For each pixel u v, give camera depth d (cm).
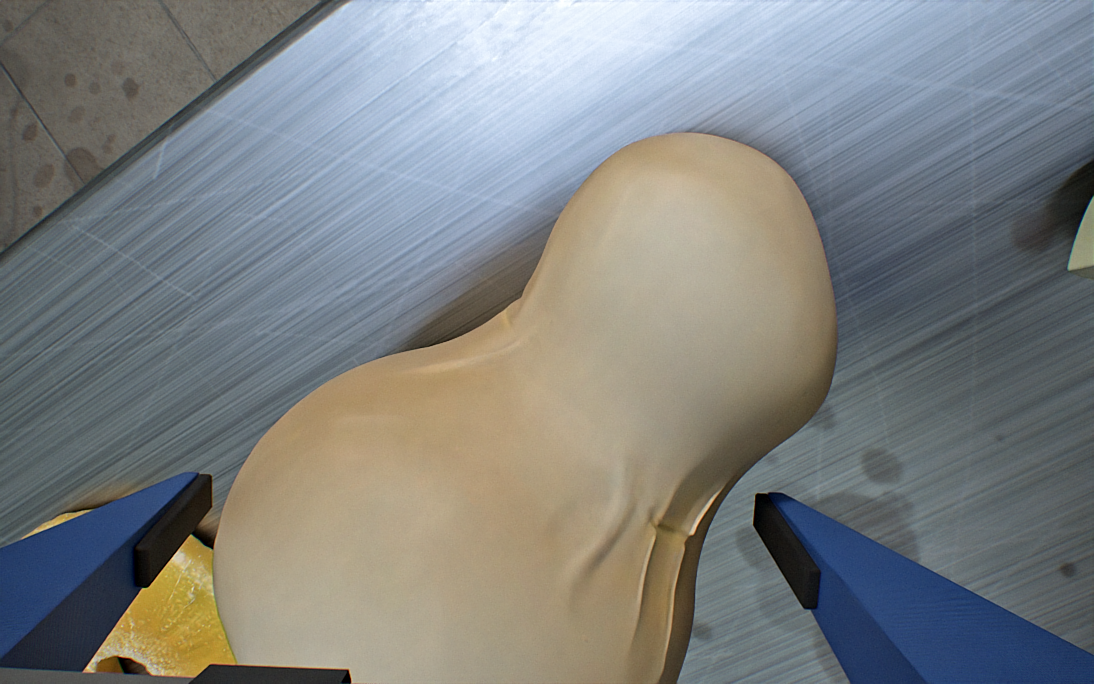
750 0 18.3
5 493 25.0
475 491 15.2
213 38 112.2
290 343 22.1
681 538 16.5
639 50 18.9
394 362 17.4
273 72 20.5
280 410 22.7
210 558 23.5
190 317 22.5
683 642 17.0
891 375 19.7
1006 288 18.8
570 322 15.9
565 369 15.9
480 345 17.0
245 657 16.0
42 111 119.1
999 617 12.6
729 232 14.9
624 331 15.3
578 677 15.2
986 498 20.0
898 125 18.3
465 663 14.6
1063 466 19.5
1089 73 17.4
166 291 22.4
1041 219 18.3
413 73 19.9
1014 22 17.5
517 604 14.8
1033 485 19.7
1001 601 20.5
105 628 13.4
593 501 15.5
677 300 15.0
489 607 14.7
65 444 24.2
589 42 19.0
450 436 15.6
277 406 22.7
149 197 21.8
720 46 18.6
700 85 18.9
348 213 21.0
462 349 17.1
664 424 15.5
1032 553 20.1
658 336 15.1
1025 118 17.9
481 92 19.7
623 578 15.7
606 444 15.6
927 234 18.8
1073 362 18.9
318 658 14.9
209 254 21.9
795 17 18.2
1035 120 17.8
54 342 23.4
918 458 20.0
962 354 19.3
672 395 15.4
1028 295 18.7
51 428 24.1
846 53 18.2
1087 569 19.9
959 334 19.2
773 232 15.1
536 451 15.6
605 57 19.1
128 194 21.9
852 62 18.2
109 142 118.5
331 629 14.8
